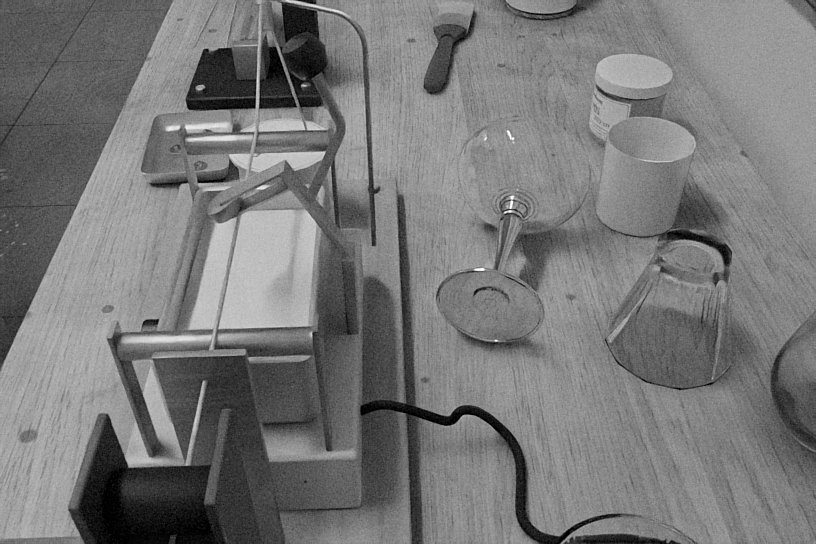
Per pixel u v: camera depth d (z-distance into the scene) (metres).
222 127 0.815
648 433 0.520
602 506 0.479
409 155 0.773
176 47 0.958
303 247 0.507
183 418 0.370
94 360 0.574
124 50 3.002
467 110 0.837
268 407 0.431
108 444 0.289
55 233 2.162
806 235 0.703
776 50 0.747
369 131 0.572
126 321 0.604
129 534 0.287
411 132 0.805
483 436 0.519
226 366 0.348
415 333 0.591
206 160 0.769
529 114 0.830
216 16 1.025
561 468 0.500
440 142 0.790
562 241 0.671
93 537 0.273
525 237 0.675
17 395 0.550
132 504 0.281
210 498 0.262
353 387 0.464
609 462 0.503
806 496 0.483
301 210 0.536
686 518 0.473
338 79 0.892
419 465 0.503
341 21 1.010
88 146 2.493
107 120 2.613
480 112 0.834
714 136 0.793
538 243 0.669
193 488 0.283
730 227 0.683
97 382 0.558
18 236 2.154
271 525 0.429
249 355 0.379
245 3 1.056
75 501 0.262
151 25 3.169
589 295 0.620
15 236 2.154
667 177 0.634
